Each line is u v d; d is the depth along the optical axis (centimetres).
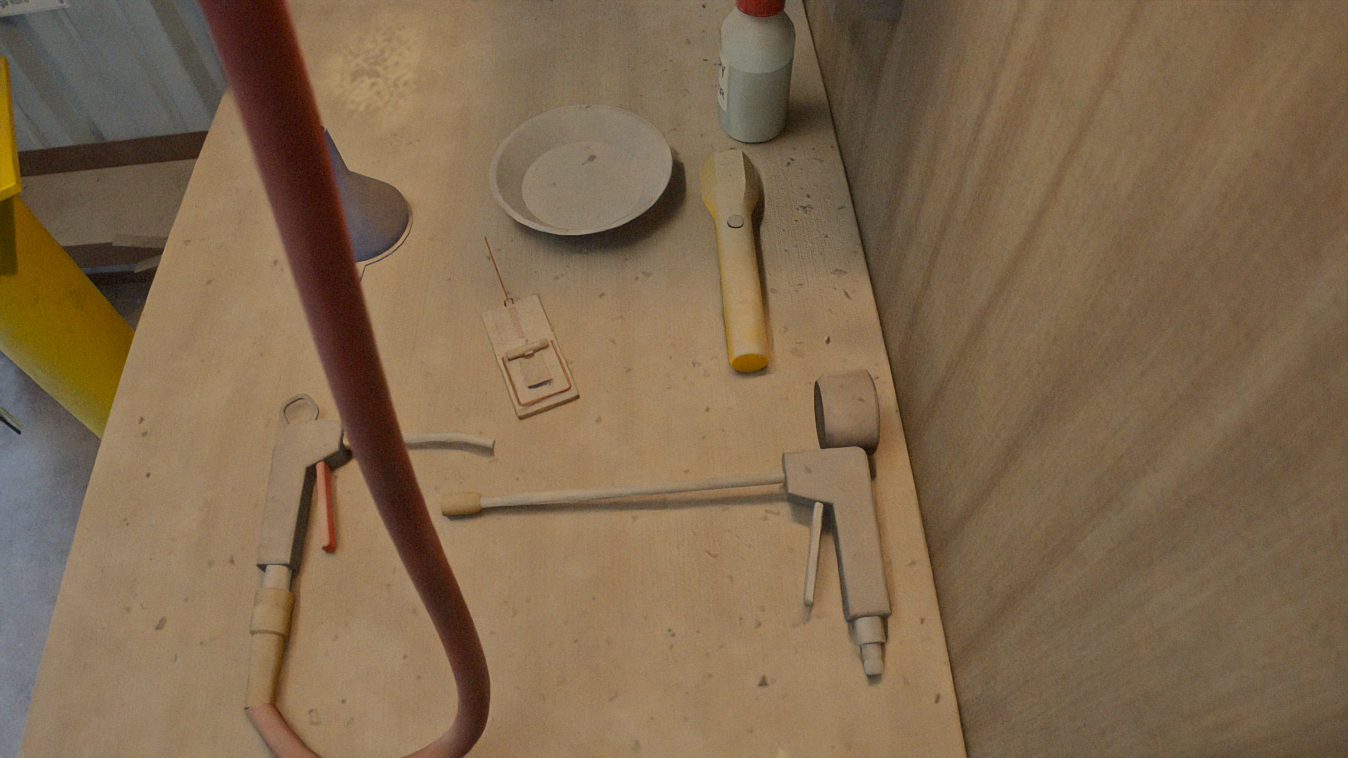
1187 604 26.5
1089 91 31.5
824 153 74.9
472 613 52.8
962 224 46.9
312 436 57.1
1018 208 39.2
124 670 50.0
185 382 62.0
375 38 84.6
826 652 51.5
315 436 57.1
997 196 41.6
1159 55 26.6
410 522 29.3
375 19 86.4
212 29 15.3
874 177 65.2
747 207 67.5
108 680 49.6
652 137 71.2
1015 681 41.5
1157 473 28.4
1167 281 27.3
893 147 59.4
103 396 93.9
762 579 54.1
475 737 43.8
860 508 53.2
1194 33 24.5
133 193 147.3
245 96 16.5
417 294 66.4
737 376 62.4
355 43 84.1
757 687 50.4
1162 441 28.0
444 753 44.7
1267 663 22.4
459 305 65.9
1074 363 34.5
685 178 73.2
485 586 53.8
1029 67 36.7
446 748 44.6
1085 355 33.5
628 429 60.0
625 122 72.6
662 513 56.6
